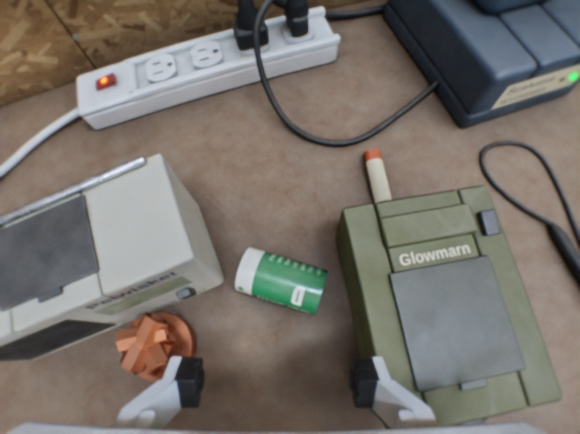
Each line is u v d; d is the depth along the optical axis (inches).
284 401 9.05
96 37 12.38
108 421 9.04
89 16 11.55
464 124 11.45
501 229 8.02
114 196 7.81
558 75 10.19
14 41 11.40
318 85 12.79
